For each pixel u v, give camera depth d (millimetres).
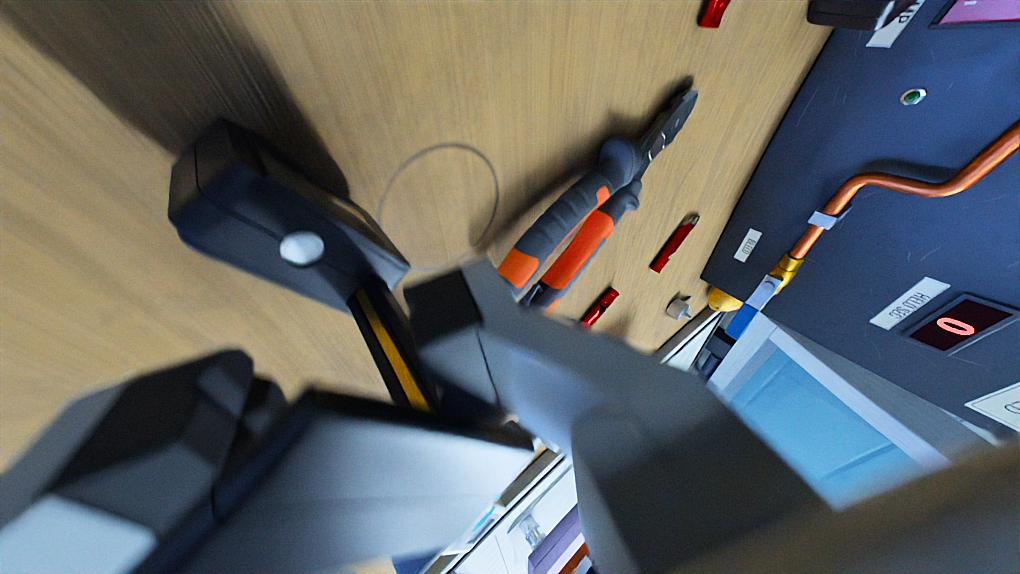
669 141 245
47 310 109
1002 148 289
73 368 120
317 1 105
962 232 340
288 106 113
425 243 176
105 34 89
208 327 135
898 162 345
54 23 85
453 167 162
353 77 119
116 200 103
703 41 230
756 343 762
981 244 337
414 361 79
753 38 265
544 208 221
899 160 344
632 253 347
